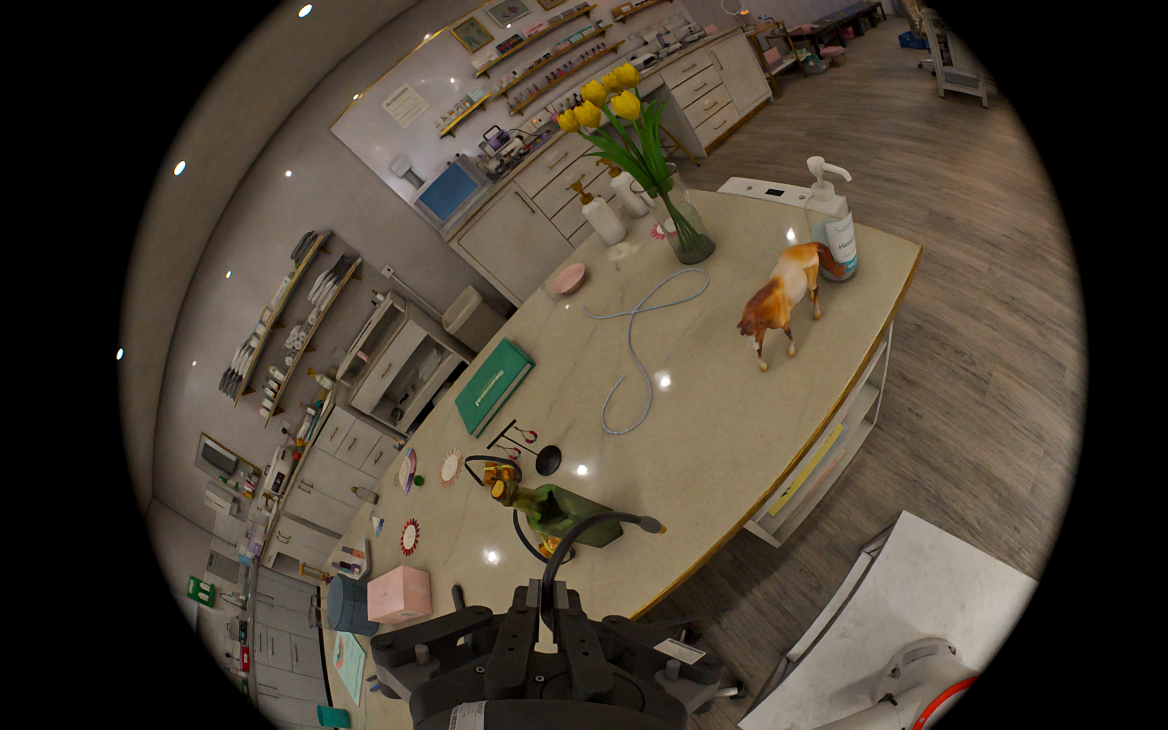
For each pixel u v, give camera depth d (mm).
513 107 2003
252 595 1596
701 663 90
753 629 808
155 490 1246
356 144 1631
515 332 923
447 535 651
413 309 2282
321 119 1400
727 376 495
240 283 1539
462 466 746
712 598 945
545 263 2286
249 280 1581
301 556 2210
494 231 2016
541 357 789
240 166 1099
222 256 1361
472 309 2305
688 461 460
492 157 2023
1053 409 429
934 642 209
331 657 648
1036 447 451
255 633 1318
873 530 762
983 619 178
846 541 800
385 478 964
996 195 807
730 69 2123
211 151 699
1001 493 503
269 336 1837
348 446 2120
